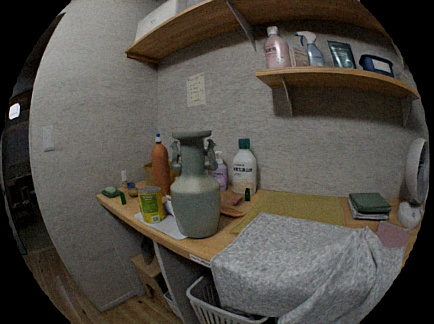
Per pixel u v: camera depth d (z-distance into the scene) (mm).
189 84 931
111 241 834
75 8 309
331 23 434
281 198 656
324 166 627
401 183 383
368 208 368
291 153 702
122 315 656
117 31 708
